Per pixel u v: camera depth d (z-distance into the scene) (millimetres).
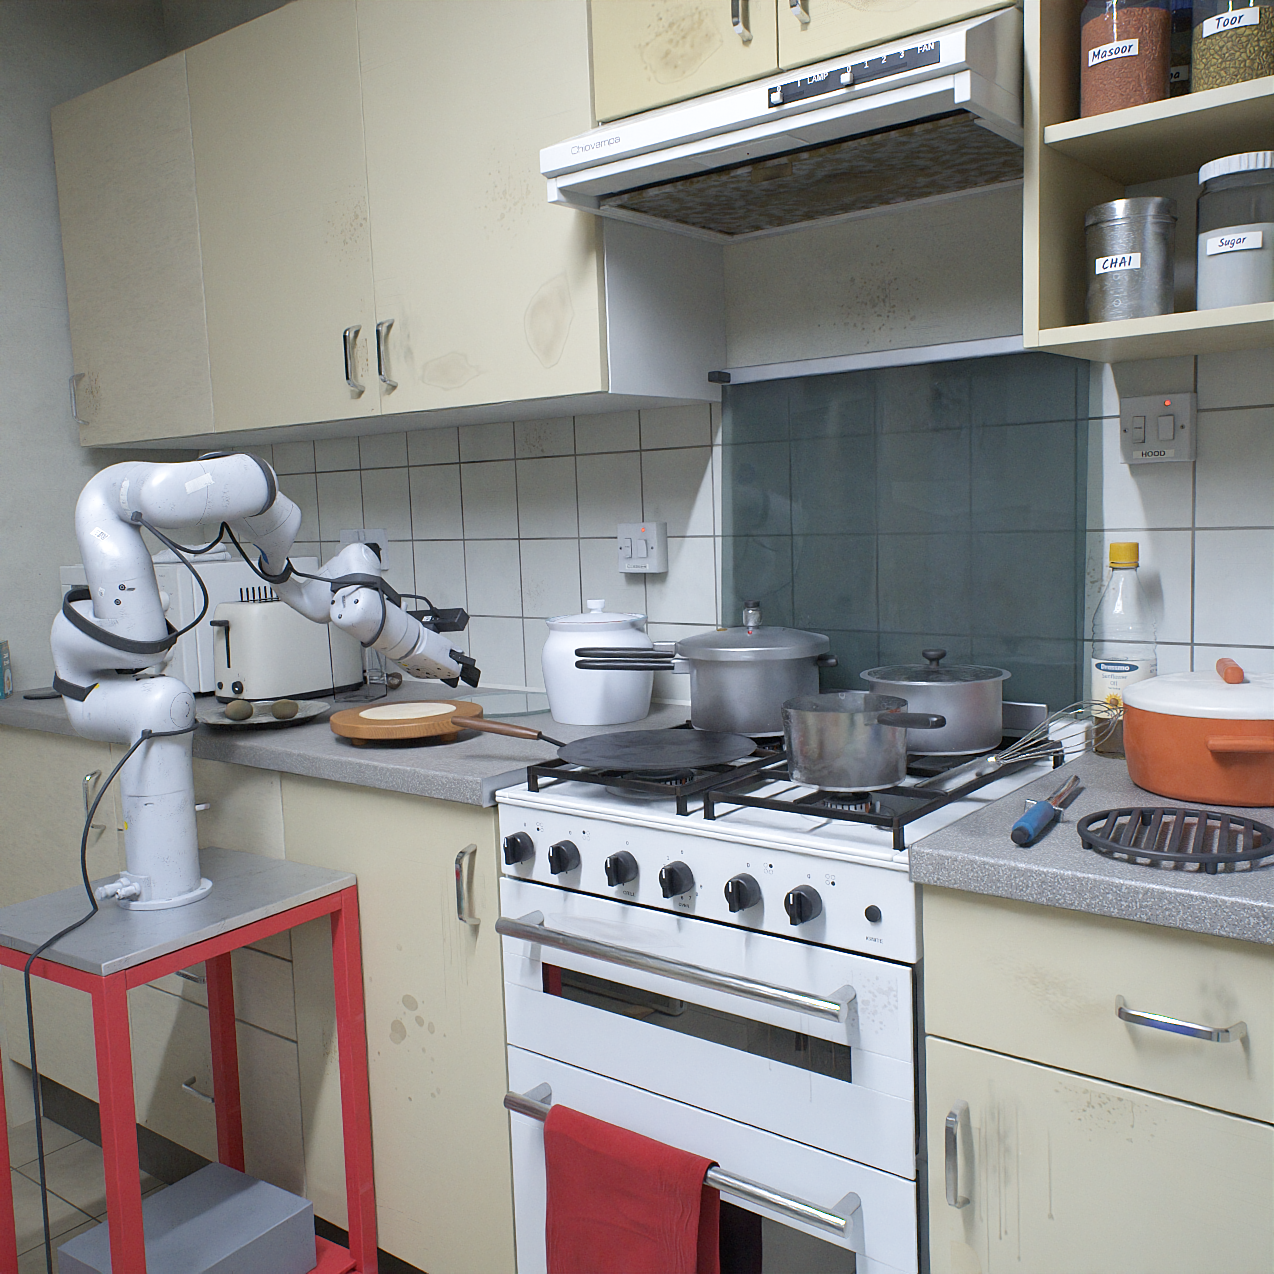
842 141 1555
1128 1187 1176
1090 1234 1204
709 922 1467
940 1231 1305
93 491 1677
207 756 2031
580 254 1796
